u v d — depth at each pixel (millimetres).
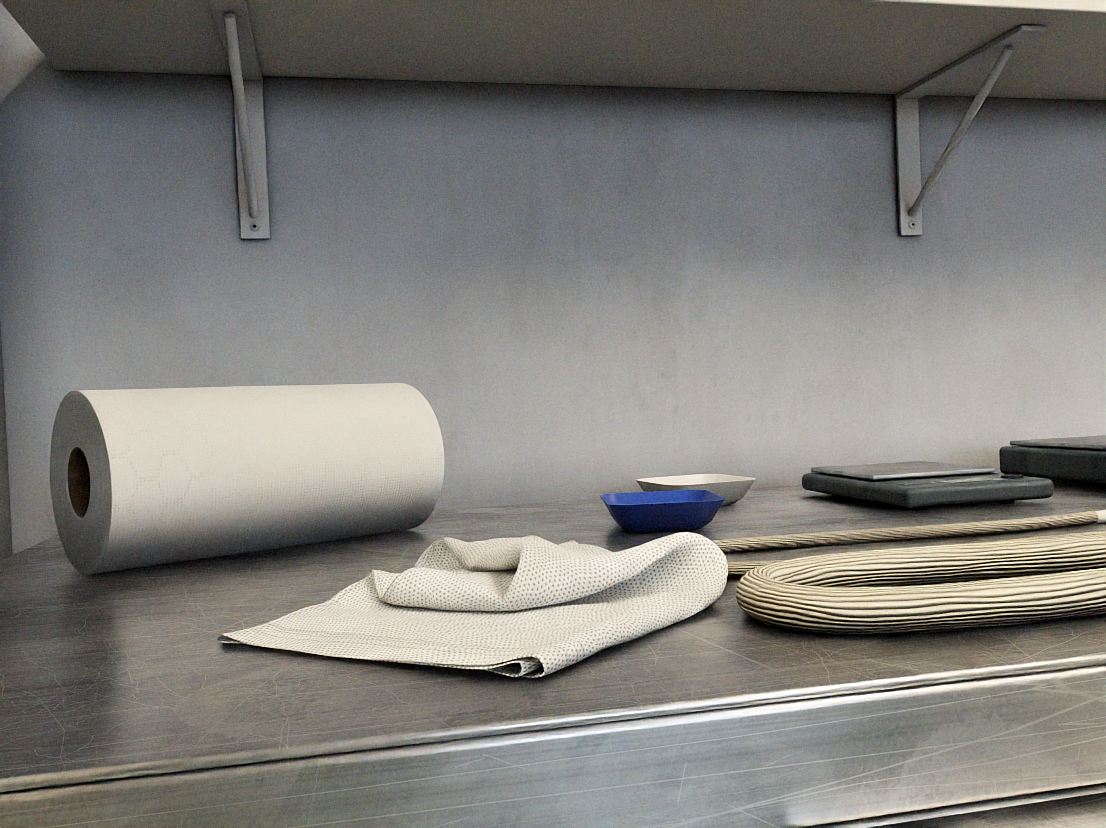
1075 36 837
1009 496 741
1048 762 336
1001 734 332
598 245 922
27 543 818
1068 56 888
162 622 456
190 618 463
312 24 741
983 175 1010
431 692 328
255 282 856
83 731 303
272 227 858
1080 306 1037
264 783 280
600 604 430
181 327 843
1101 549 472
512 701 315
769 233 960
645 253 932
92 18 713
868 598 374
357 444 669
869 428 985
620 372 928
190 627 443
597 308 923
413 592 431
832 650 360
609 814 302
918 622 371
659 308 936
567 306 916
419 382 887
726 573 447
